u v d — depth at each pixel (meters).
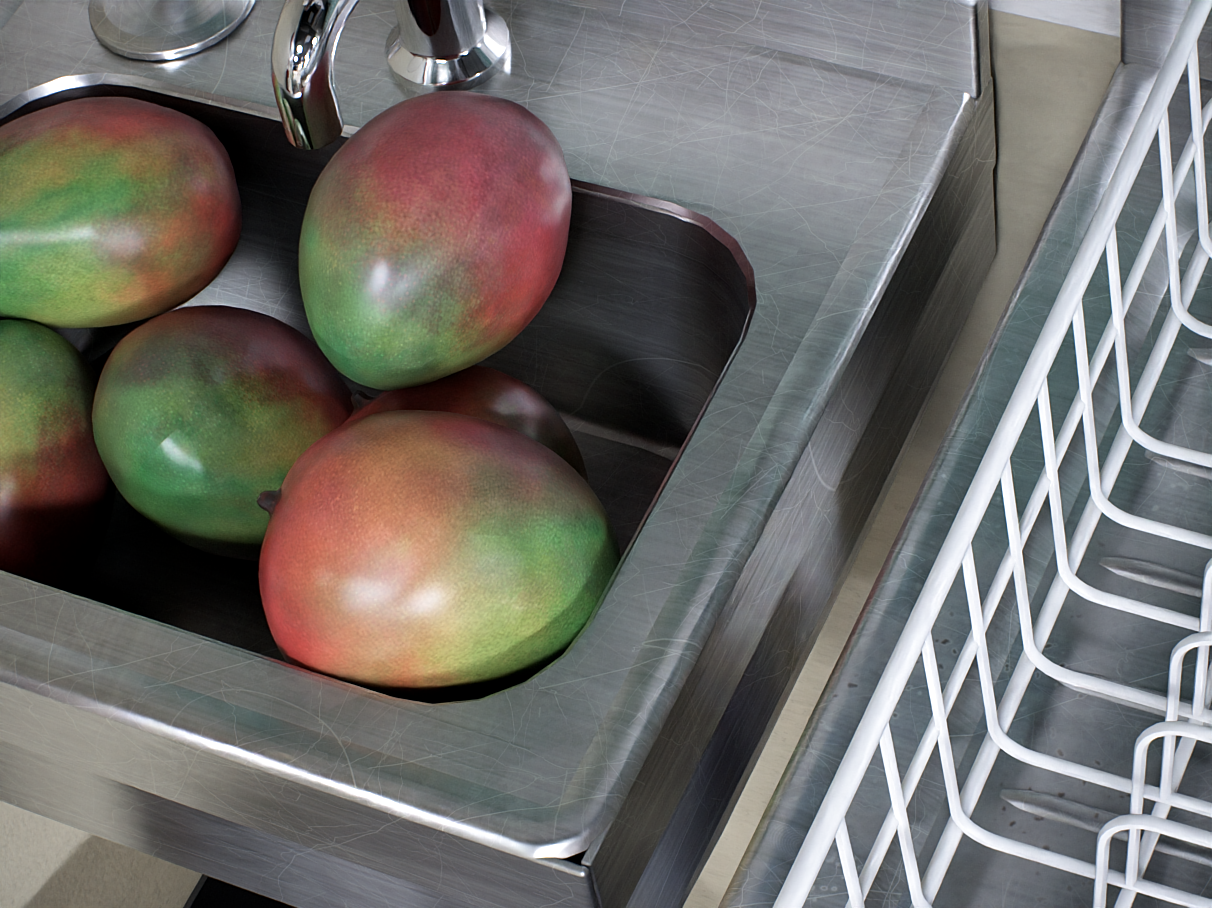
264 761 0.938
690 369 1.121
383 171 0.998
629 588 0.964
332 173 1.014
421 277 0.991
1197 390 0.960
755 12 1.099
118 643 0.974
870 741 0.741
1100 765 0.877
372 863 0.958
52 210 1.069
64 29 1.168
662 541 0.974
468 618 0.952
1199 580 0.910
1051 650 0.904
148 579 1.147
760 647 1.012
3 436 1.073
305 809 0.948
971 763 0.883
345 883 0.985
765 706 1.035
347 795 0.928
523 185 1.016
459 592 0.949
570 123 1.100
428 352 1.008
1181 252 0.998
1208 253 0.959
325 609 0.949
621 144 1.090
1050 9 1.056
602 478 1.151
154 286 1.095
